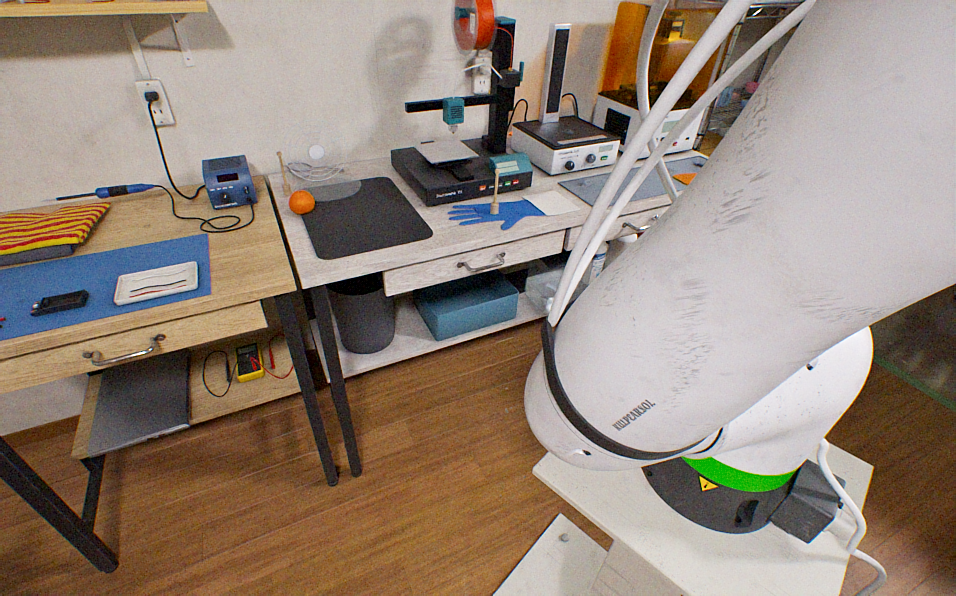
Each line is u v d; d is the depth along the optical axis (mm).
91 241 978
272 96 1182
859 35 122
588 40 1476
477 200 1177
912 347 1869
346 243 990
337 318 1365
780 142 149
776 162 152
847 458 564
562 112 1586
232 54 1097
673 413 252
